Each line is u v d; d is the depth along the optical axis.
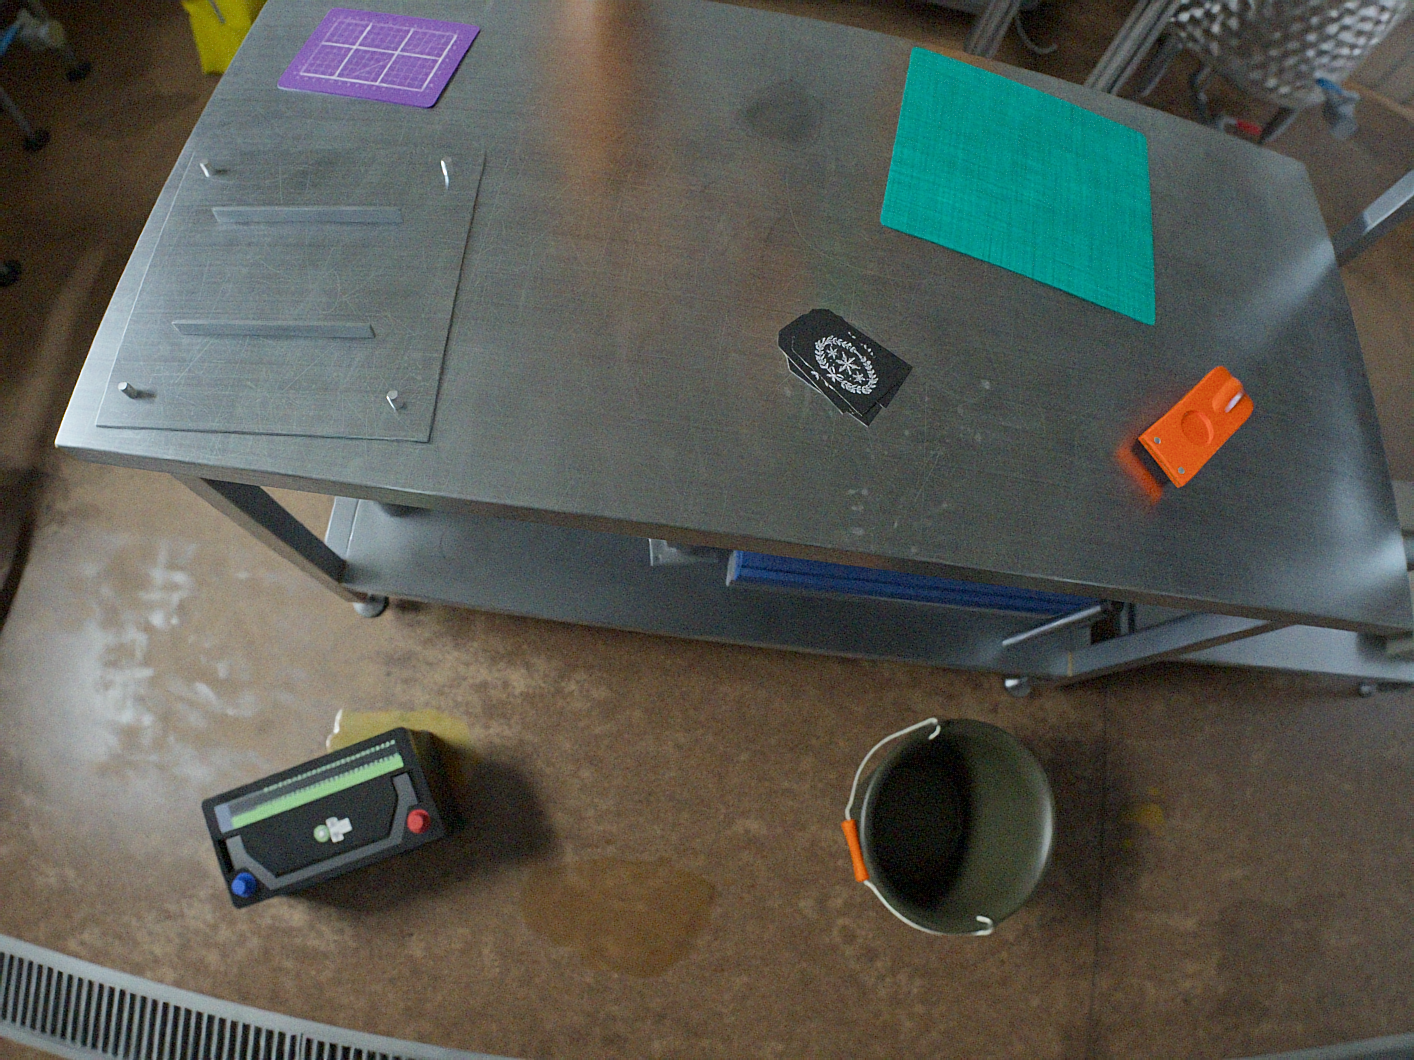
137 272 0.609
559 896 1.220
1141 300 0.693
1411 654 1.235
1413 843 1.358
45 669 1.233
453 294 0.620
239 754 1.233
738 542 0.601
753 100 0.722
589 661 1.340
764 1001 1.194
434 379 0.595
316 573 1.064
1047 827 1.092
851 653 1.161
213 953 1.128
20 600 1.264
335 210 0.618
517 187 0.664
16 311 1.440
